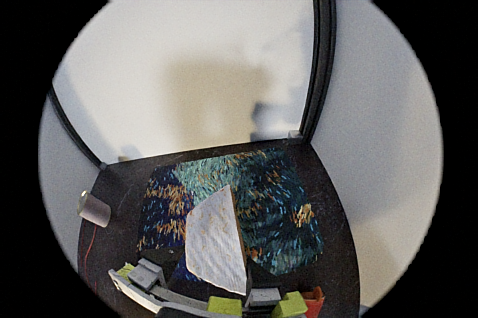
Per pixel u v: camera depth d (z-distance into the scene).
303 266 0.110
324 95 0.178
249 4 0.080
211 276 0.083
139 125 0.222
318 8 0.061
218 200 0.148
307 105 0.217
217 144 0.299
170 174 0.252
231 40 0.129
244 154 0.272
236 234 0.119
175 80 0.168
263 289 0.054
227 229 0.124
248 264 0.095
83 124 0.153
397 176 0.055
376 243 0.061
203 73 0.168
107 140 0.228
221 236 0.118
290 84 0.192
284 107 0.232
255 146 0.290
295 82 0.188
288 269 0.112
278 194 0.200
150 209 0.192
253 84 0.192
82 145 0.191
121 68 0.113
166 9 0.063
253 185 0.218
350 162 0.147
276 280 0.062
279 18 0.097
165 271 0.060
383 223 0.063
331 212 0.161
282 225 0.163
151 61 0.128
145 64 0.128
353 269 0.074
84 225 0.116
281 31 0.116
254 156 0.265
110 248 0.110
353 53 0.077
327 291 0.065
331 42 0.098
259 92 0.205
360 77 0.087
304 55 0.145
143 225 0.166
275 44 0.135
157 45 0.110
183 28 0.100
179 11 0.073
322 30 0.087
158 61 0.133
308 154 0.257
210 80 0.180
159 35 0.097
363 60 0.068
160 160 0.292
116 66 0.104
